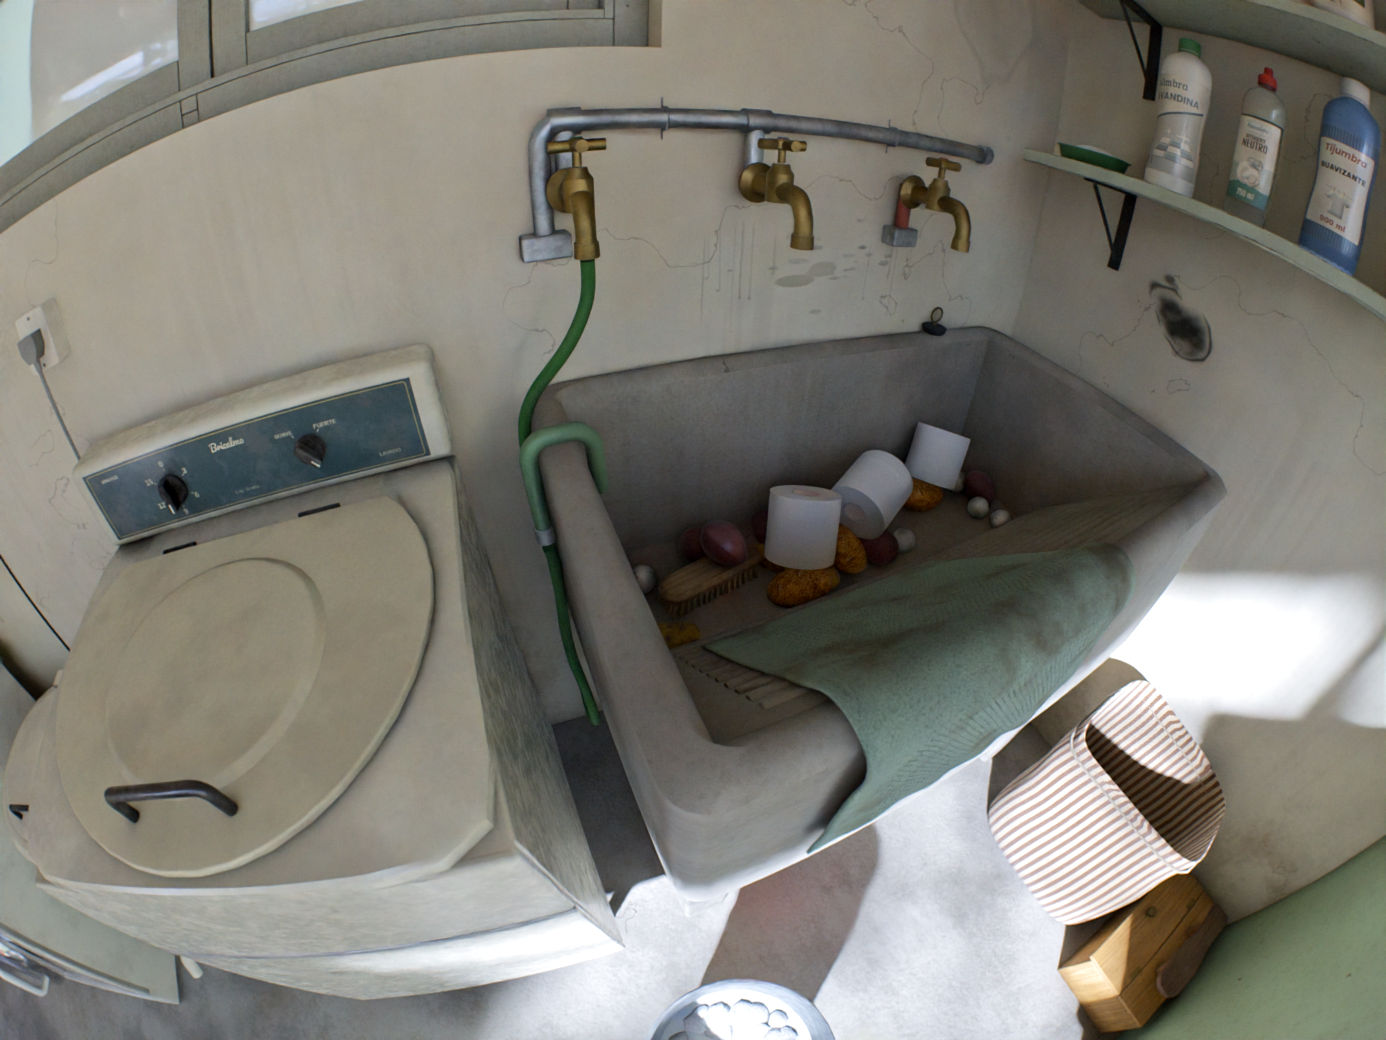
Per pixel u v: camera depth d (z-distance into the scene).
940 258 0.844
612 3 0.480
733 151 0.613
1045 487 0.900
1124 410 0.720
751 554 0.821
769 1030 0.558
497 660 0.523
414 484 0.548
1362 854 0.288
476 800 0.292
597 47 0.476
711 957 0.782
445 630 0.399
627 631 0.386
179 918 0.201
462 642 0.391
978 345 0.945
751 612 0.794
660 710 0.335
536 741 0.650
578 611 0.599
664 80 0.527
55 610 0.472
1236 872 0.568
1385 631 0.355
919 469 0.947
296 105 0.375
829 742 0.320
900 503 0.821
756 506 0.948
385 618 0.389
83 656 0.288
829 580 0.749
